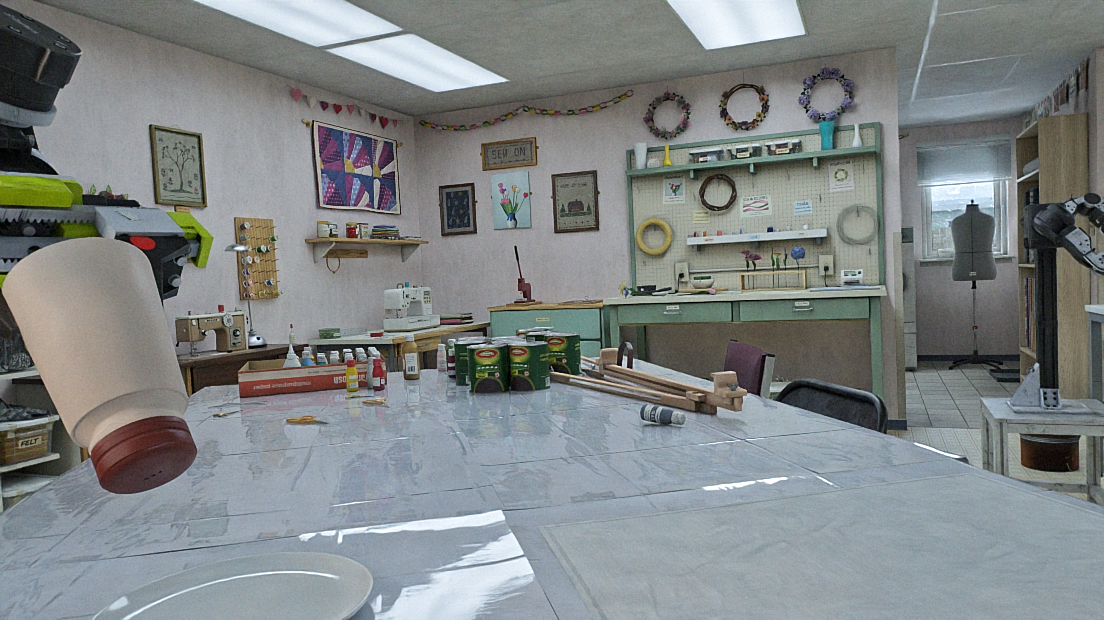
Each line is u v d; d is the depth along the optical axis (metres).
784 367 5.014
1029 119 6.928
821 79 4.777
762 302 4.391
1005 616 0.715
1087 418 2.725
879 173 4.686
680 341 5.263
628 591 0.810
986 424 3.183
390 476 1.340
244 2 3.410
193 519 1.148
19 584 0.923
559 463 1.371
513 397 2.132
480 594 0.825
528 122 5.582
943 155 7.572
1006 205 7.488
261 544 1.017
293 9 3.525
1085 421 2.697
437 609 0.793
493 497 1.178
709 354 5.194
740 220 5.025
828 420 1.622
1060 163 5.213
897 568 0.835
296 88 4.739
